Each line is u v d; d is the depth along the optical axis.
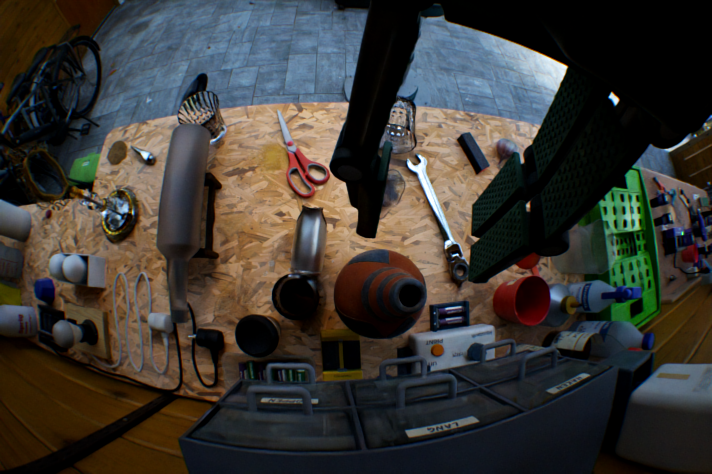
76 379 0.318
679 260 0.727
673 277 0.673
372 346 0.485
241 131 0.554
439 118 0.609
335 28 1.866
